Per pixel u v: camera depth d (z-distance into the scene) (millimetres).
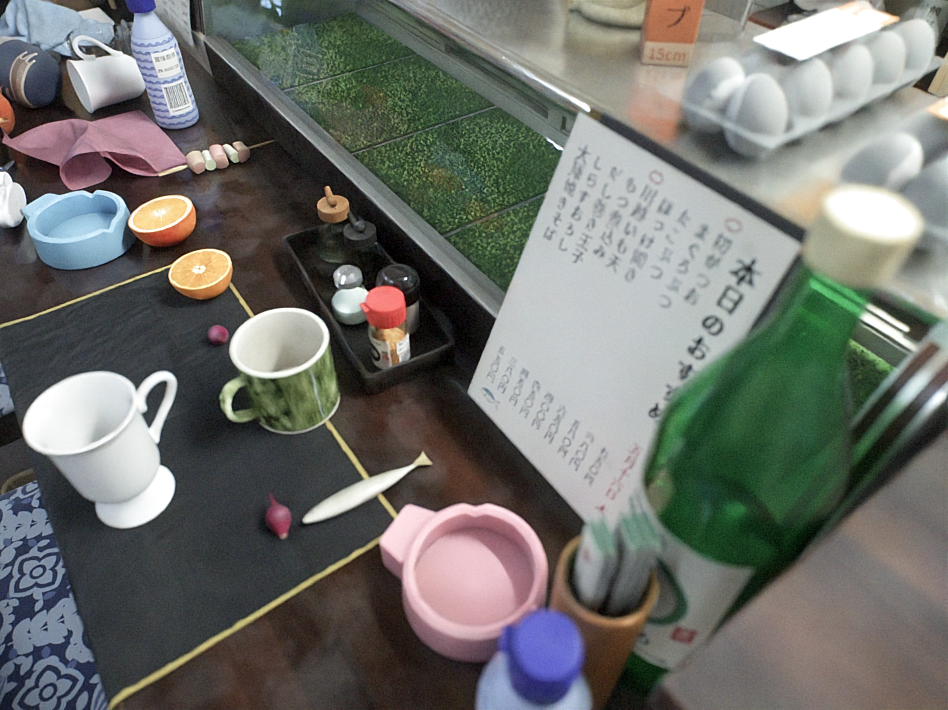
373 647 532
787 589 331
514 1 731
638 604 424
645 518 365
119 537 592
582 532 604
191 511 611
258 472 640
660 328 524
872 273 267
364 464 650
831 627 318
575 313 587
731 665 306
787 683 301
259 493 624
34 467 645
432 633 513
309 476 639
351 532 599
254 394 635
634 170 523
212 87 1187
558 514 616
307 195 962
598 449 587
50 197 884
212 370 729
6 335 756
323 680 515
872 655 310
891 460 424
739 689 299
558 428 620
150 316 785
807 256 283
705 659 308
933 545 349
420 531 555
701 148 523
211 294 786
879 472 425
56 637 811
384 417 690
